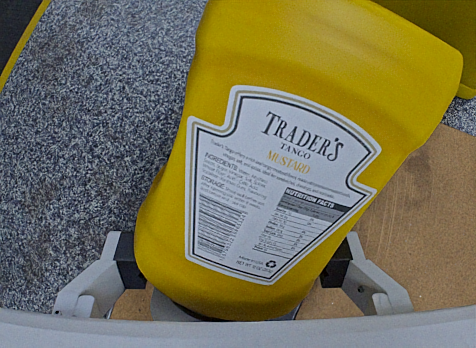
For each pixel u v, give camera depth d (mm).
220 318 138
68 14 1281
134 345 96
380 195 371
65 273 1068
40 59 1235
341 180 107
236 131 99
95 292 124
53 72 1223
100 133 1173
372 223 365
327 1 80
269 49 85
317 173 105
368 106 92
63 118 1183
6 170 1137
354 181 108
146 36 1257
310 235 118
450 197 372
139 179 1142
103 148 1162
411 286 351
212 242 118
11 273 1059
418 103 93
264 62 87
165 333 101
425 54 87
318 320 111
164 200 113
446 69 90
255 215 112
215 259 121
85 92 1205
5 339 88
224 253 120
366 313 132
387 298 127
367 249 359
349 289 148
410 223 365
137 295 344
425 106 94
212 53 89
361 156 103
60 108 1191
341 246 148
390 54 85
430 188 374
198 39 92
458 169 379
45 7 1289
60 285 1059
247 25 83
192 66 100
